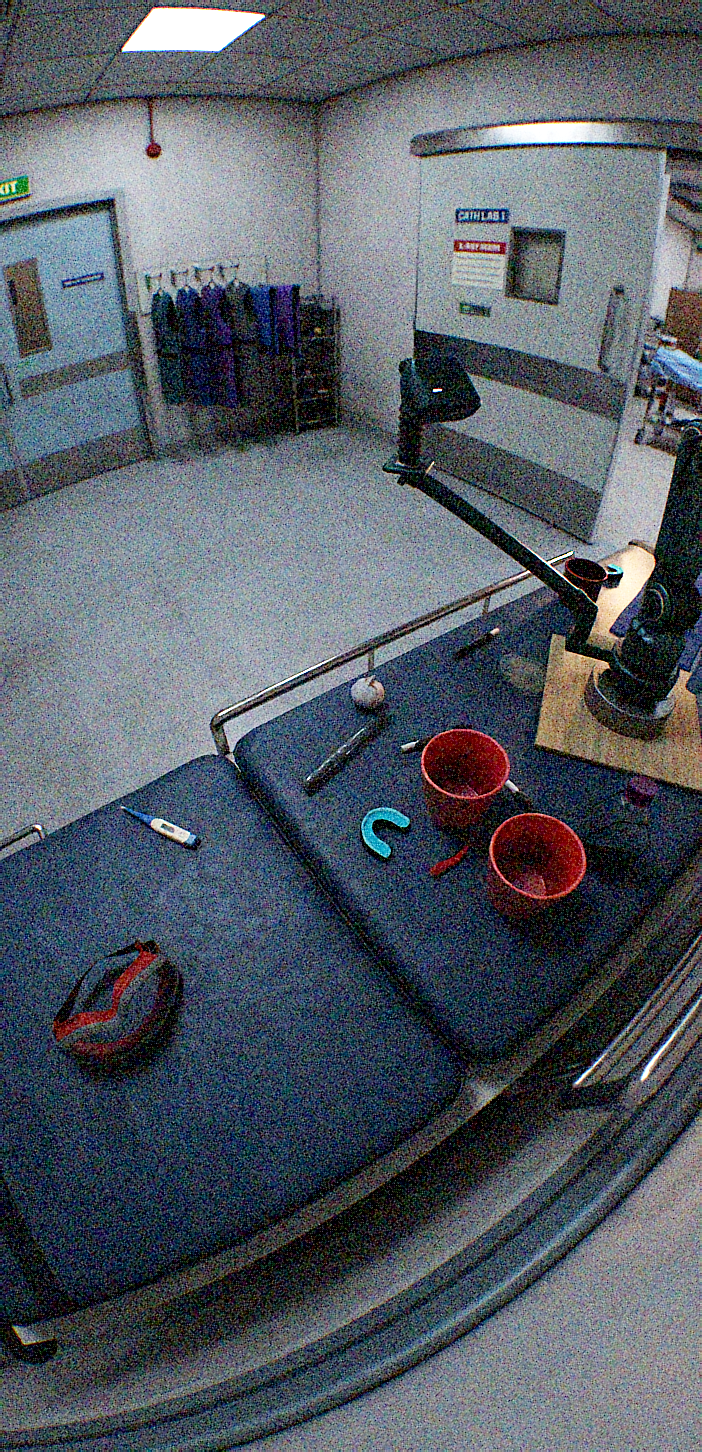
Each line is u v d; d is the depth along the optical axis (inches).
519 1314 7.79
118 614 89.97
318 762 28.88
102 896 23.02
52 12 21.79
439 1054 18.61
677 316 222.96
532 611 38.77
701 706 31.90
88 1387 10.18
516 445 111.38
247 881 23.97
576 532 109.77
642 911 22.65
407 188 92.27
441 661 34.63
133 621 88.35
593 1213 10.32
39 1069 16.97
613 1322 5.39
